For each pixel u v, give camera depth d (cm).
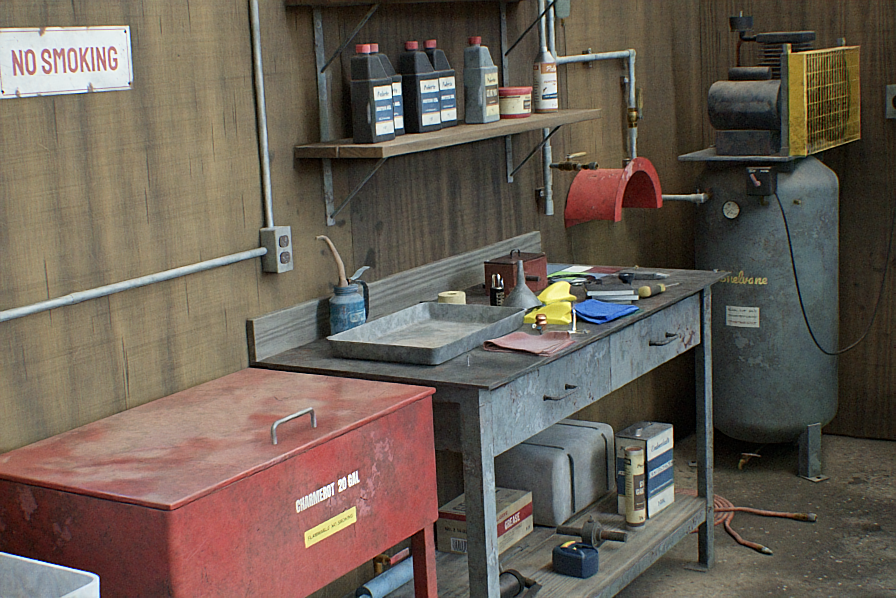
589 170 469.7
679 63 536.8
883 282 532.5
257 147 331.8
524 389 324.6
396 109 355.4
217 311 323.3
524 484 407.4
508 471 409.7
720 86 481.7
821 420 503.9
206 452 258.3
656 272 409.1
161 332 308.2
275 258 332.9
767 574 421.7
